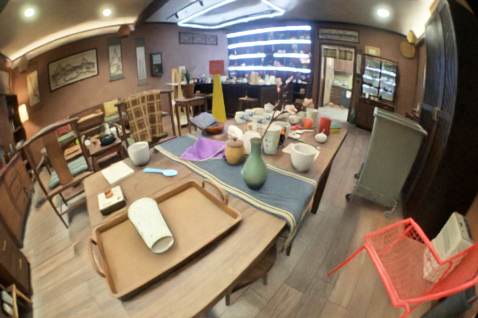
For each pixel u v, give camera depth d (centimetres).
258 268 56.6
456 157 49.1
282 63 459.3
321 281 84.7
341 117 441.8
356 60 315.8
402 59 224.8
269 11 306.7
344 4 186.1
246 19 332.7
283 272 94.4
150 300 22.6
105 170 59.5
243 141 63.4
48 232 96.2
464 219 37.5
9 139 90.3
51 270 64.9
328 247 106.5
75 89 242.5
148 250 31.8
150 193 49.9
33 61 120.9
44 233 93.0
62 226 108.8
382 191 118.0
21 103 132.7
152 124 159.2
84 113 277.7
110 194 43.0
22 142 136.6
